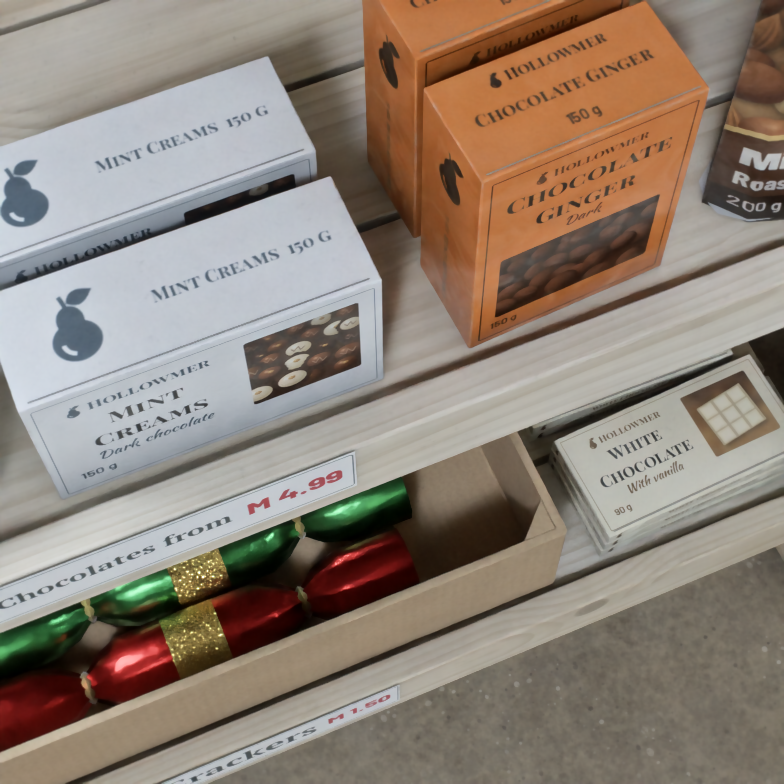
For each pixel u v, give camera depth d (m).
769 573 1.211
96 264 0.620
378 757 1.147
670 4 0.789
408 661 1.003
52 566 0.642
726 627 1.192
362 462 0.679
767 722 1.158
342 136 0.752
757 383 1.070
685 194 0.736
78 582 0.662
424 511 1.057
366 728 1.157
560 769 1.143
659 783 1.138
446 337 0.702
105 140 0.648
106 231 0.633
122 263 0.620
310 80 0.772
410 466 0.704
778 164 0.694
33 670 0.976
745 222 0.729
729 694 1.168
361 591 0.987
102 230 0.631
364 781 1.139
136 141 0.647
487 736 1.154
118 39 0.780
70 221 0.629
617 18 0.618
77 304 0.612
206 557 0.993
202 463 0.674
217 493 0.654
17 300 0.613
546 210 0.624
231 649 0.972
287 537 1.013
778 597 1.202
